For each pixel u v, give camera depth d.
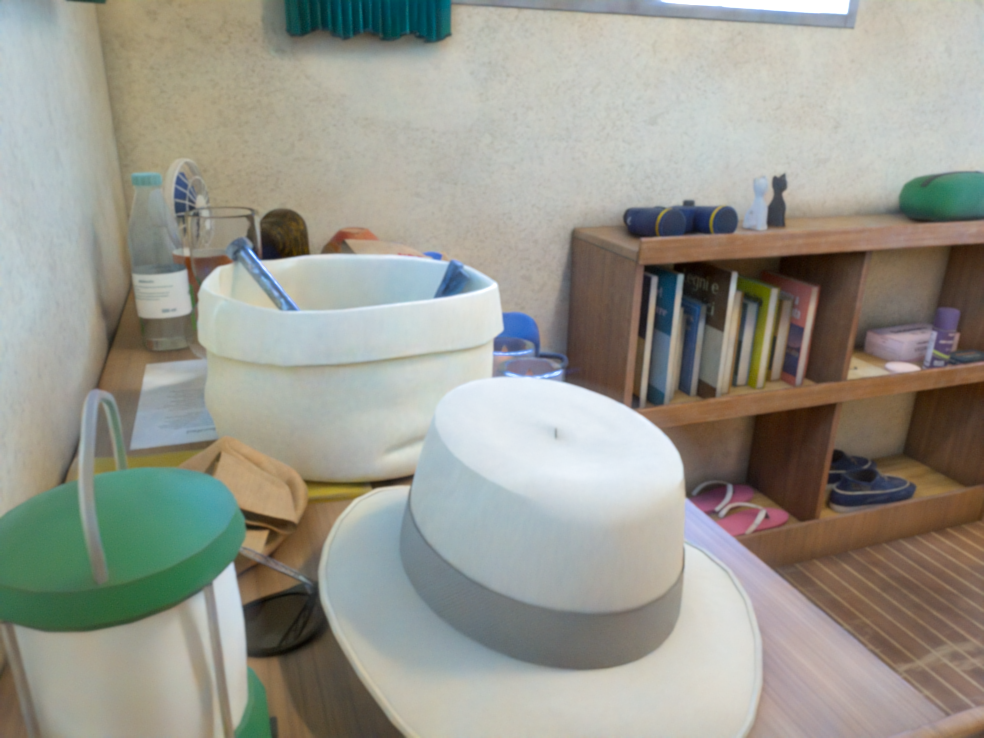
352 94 1.377
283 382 0.580
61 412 0.645
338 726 0.386
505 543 0.371
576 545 0.363
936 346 1.847
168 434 0.707
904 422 2.213
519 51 1.456
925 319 2.097
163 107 1.280
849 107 1.768
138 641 0.262
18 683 0.259
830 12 1.719
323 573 0.446
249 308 0.571
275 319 0.566
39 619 0.245
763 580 0.511
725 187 1.724
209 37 1.268
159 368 0.872
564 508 0.363
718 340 1.594
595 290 1.555
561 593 0.367
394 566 0.442
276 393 0.587
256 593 0.487
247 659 0.430
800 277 1.787
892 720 0.397
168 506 0.278
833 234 1.517
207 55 1.276
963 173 1.781
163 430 0.715
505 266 1.600
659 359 1.590
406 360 0.590
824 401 1.686
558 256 1.635
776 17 1.618
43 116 0.708
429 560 0.406
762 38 1.628
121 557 0.256
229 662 0.298
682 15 1.543
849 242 1.539
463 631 0.389
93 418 0.257
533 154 1.537
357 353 0.570
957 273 2.024
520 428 0.434
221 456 0.510
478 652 0.381
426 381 0.607
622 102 1.566
